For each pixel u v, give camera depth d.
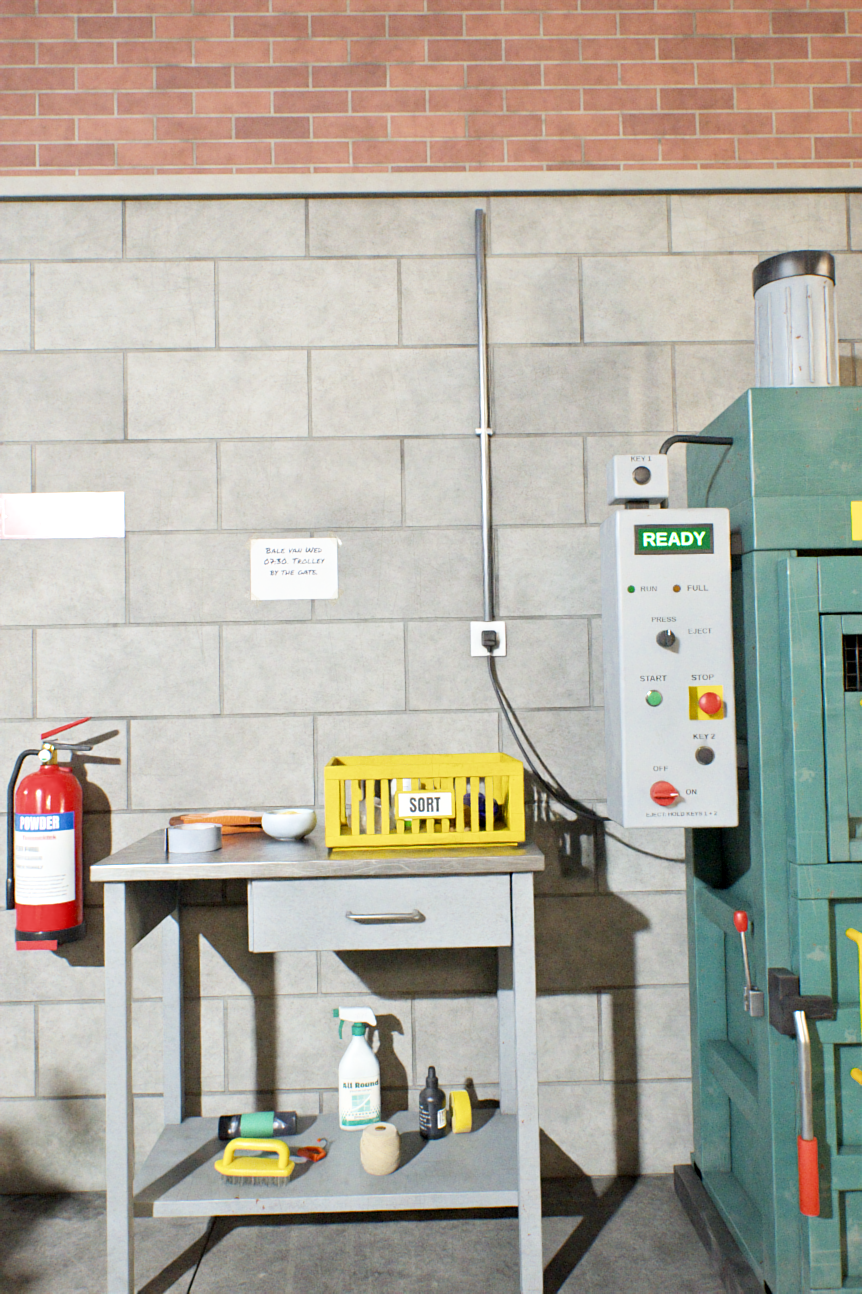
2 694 2.381
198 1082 2.357
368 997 2.372
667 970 2.389
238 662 2.395
